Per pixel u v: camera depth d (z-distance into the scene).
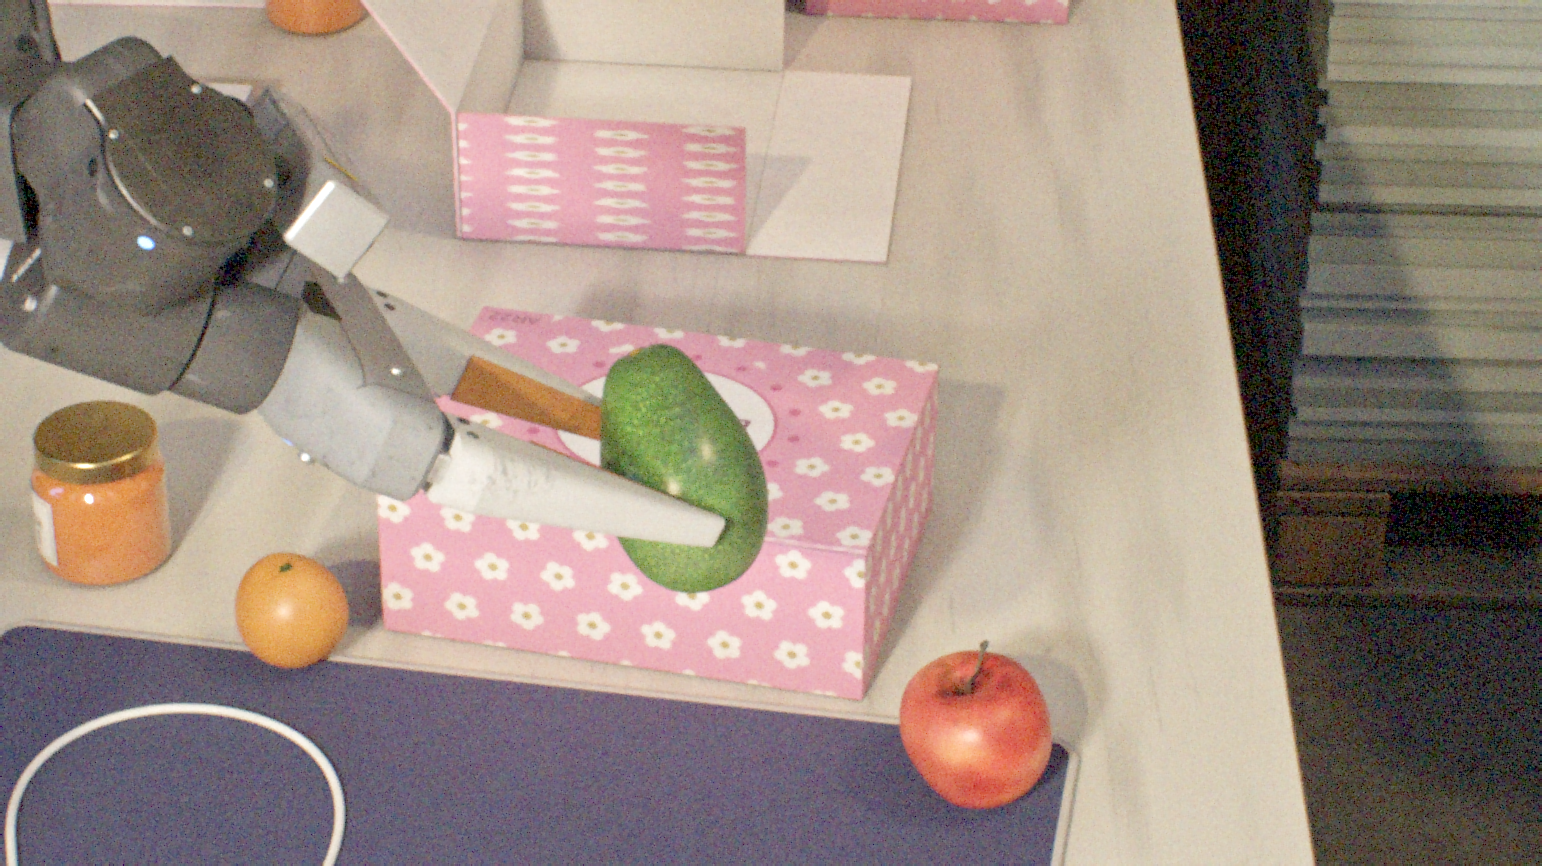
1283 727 1.555
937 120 2.046
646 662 1.586
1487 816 2.910
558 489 1.153
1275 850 1.483
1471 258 2.995
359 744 1.534
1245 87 3.498
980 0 2.150
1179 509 1.702
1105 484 1.721
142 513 1.625
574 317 1.694
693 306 1.863
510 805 1.499
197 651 1.591
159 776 1.513
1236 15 3.558
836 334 1.840
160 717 1.549
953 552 1.670
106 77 1.073
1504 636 3.128
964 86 2.083
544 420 1.254
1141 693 1.576
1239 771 1.528
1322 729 3.010
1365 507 3.107
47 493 1.617
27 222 1.105
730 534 1.218
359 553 1.664
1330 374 3.062
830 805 1.501
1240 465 1.736
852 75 2.089
